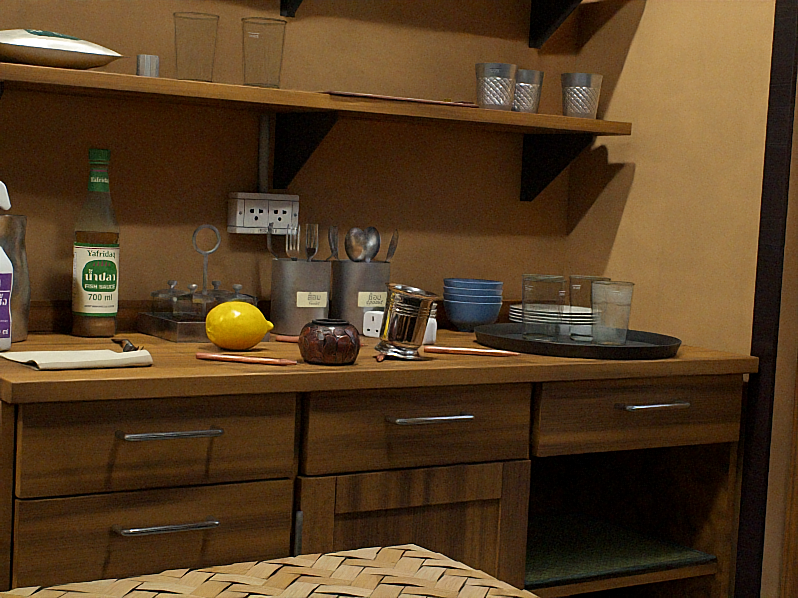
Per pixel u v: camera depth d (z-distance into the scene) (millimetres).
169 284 2217
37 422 1670
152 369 1798
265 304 2388
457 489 2027
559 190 2768
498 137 2672
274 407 1846
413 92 2556
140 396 1723
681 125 2514
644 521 2541
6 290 1897
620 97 2651
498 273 2703
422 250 2599
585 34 2737
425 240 2601
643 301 2598
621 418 2192
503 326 2465
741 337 2392
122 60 2244
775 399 2333
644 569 2296
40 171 2186
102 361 1781
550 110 2736
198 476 1794
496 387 2049
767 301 2328
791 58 2285
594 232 2714
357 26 2478
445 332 2486
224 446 1811
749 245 2377
